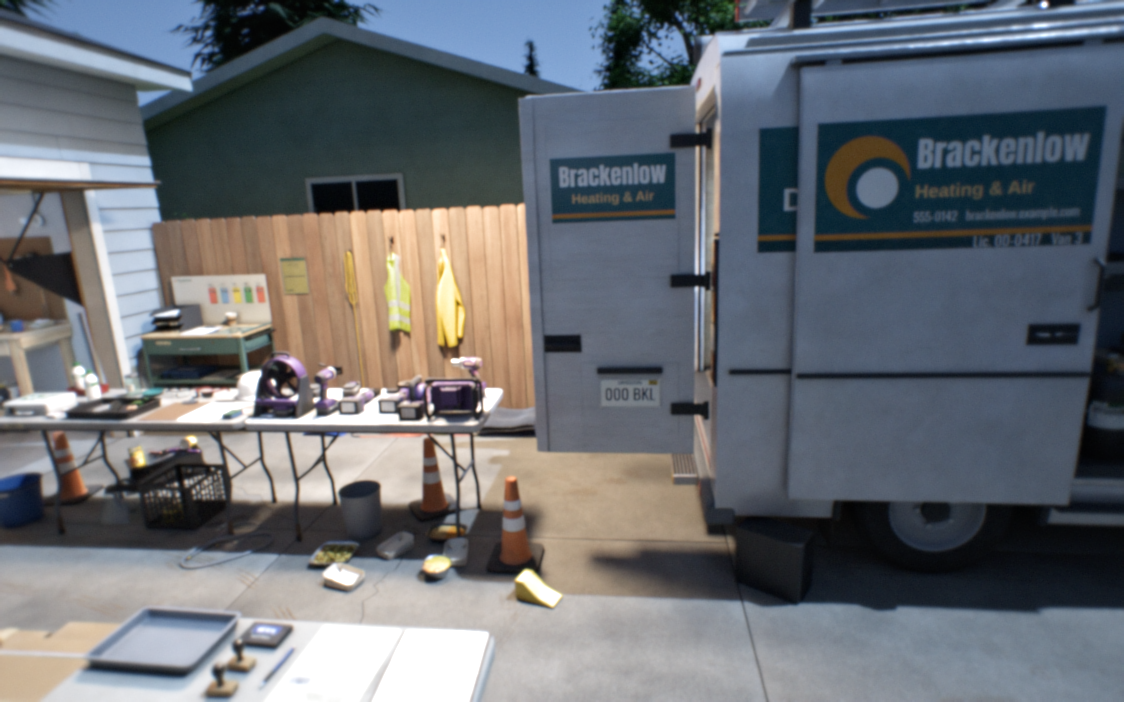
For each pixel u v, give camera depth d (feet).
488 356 17.735
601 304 10.033
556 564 10.514
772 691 7.630
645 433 10.417
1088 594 9.194
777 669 7.978
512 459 14.907
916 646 8.278
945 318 8.507
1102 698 7.372
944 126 8.090
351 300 17.880
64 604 9.997
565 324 10.182
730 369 9.260
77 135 15.875
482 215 16.891
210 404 11.998
